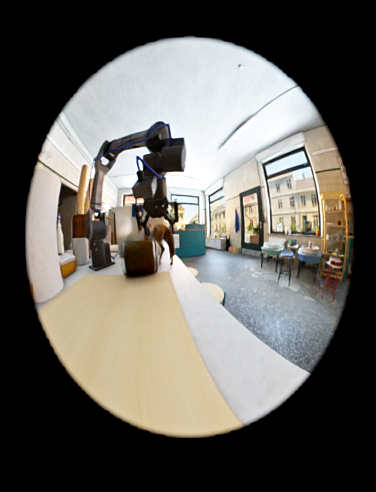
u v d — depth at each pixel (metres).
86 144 0.864
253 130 1.371
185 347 0.061
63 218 0.984
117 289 0.140
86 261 0.229
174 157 0.163
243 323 0.708
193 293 0.160
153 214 0.260
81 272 0.157
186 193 5.791
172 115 1.298
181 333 0.078
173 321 0.094
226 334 0.073
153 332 0.075
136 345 0.054
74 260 0.143
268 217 2.325
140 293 0.144
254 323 0.652
